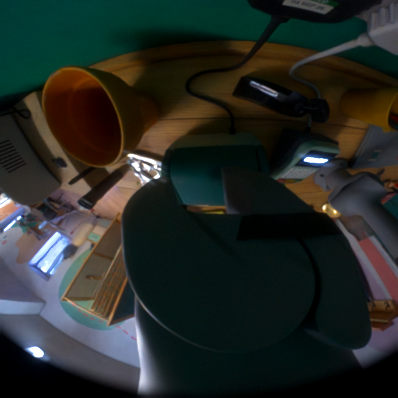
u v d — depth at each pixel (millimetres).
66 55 81
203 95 188
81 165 262
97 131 160
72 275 1086
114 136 180
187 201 172
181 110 205
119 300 676
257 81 127
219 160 141
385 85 124
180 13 63
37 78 101
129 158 269
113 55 126
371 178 147
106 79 76
